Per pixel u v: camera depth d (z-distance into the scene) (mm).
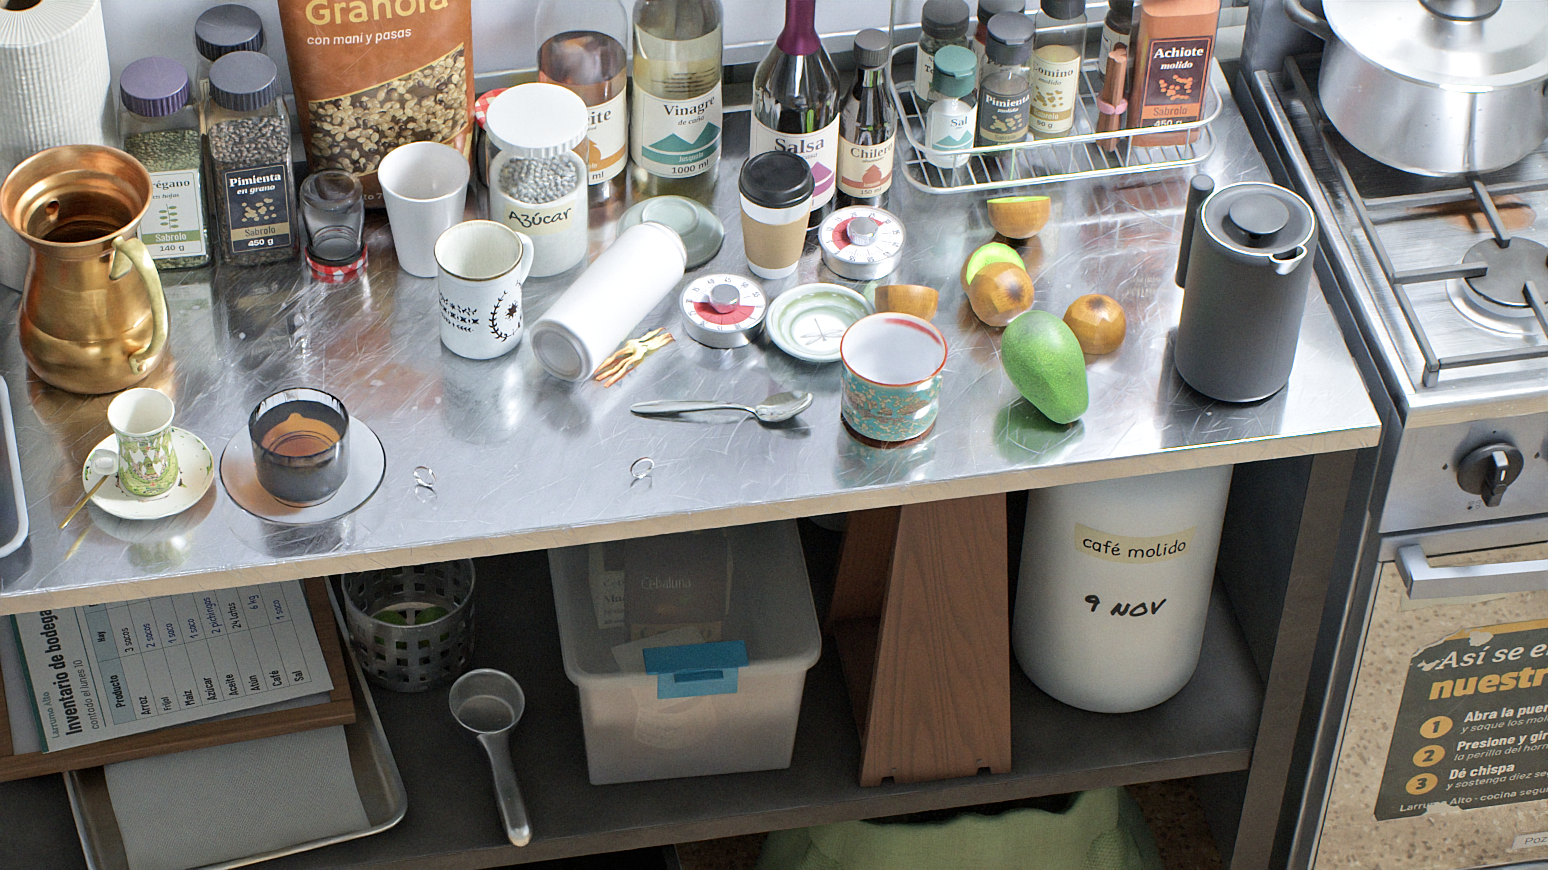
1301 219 2934
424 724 3377
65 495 2997
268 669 3385
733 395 3054
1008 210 3141
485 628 3458
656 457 3006
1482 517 3108
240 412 3059
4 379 3096
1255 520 3451
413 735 3368
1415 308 3075
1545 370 3016
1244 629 3532
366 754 3350
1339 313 3134
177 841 3283
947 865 3393
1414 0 3105
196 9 3144
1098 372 3059
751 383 3063
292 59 3115
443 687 3408
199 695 3365
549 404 3054
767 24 3245
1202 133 3269
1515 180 3184
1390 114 3098
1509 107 3070
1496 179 3185
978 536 3120
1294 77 3247
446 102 3152
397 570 3514
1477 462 3028
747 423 3030
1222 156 3246
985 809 3577
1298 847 3469
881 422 2989
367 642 3366
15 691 3385
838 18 3251
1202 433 3005
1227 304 2945
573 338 3024
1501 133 3091
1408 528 3105
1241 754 3329
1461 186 3180
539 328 3040
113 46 3161
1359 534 3154
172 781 3333
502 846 3275
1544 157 3203
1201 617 3316
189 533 2963
